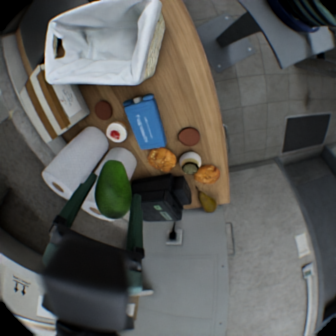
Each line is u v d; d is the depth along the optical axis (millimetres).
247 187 1321
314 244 540
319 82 606
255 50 673
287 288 430
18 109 207
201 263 473
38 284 82
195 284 405
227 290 338
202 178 464
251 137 1296
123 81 163
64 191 266
